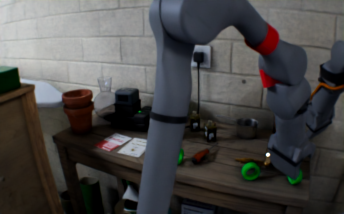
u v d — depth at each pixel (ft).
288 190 2.103
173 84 1.016
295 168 1.783
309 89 1.527
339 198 3.080
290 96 1.463
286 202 2.045
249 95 3.266
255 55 3.083
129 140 3.075
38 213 3.393
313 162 3.132
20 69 5.224
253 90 3.224
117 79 4.087
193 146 2.923
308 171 2.340
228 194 2.346
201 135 3.174
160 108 1.037
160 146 1.060
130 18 3.662
